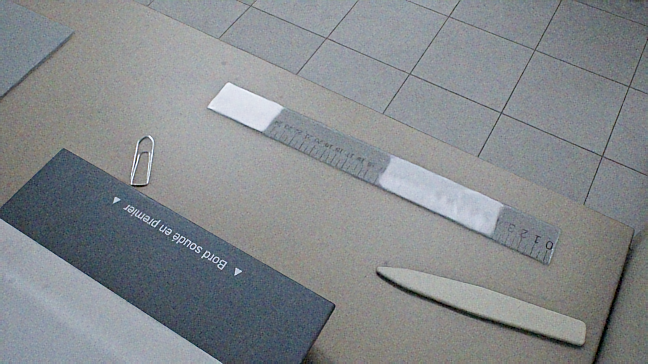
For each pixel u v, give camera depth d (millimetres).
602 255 404
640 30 1785
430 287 385
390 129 466
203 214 421
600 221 420
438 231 414
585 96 1634
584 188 1462
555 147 1533
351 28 1782
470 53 1725
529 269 398
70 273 317
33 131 462
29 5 546
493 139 1546
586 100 1625
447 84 1655
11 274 306
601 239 411
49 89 487
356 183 437
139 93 485
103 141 457
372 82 1658
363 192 432
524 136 1553
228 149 454
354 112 475
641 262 381
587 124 1577
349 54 1720
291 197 429
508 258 403
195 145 456
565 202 428
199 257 359
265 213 422
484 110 1603
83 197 382
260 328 334
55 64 503
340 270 397
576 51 1732
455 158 450
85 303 302
